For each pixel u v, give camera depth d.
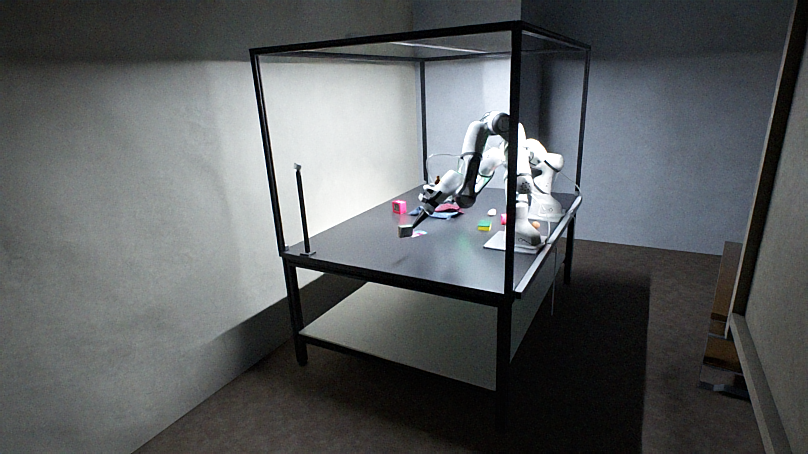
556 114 4.264
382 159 3.746
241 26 2.345
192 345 2.299
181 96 2.092
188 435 2.162
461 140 4.058
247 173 2.491
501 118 2.086
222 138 2.319
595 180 4.276
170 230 2.119
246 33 2.378
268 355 2.782
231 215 2.426
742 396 2.214
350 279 3.523
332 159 3.150
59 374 1.768
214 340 2.419
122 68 1.848
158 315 2.114
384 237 2.593
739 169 3.716
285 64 2.652
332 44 1.894
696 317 2.989
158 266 2.086
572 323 2.985
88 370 1.863
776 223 1.140
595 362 2.570
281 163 2.714
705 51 3.589
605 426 2.100
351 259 2.288
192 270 2.249
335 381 2.508
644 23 3.724
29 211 1.621
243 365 2.626
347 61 3.176
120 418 2.007
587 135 4.190
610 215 4.307
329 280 3.280
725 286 2.448
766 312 1.130
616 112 4.019
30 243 1.635
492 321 2.592
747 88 3.534
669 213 4.061
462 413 2.224
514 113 1.609
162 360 2.158
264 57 2.505
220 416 2.279
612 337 2.806
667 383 2.370
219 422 2.238
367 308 2.809
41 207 1.652
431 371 2.179
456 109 3.993
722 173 3.780
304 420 2.225
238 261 2.505
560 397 2.303
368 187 3.604
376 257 2.299
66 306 1.763
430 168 4.292
